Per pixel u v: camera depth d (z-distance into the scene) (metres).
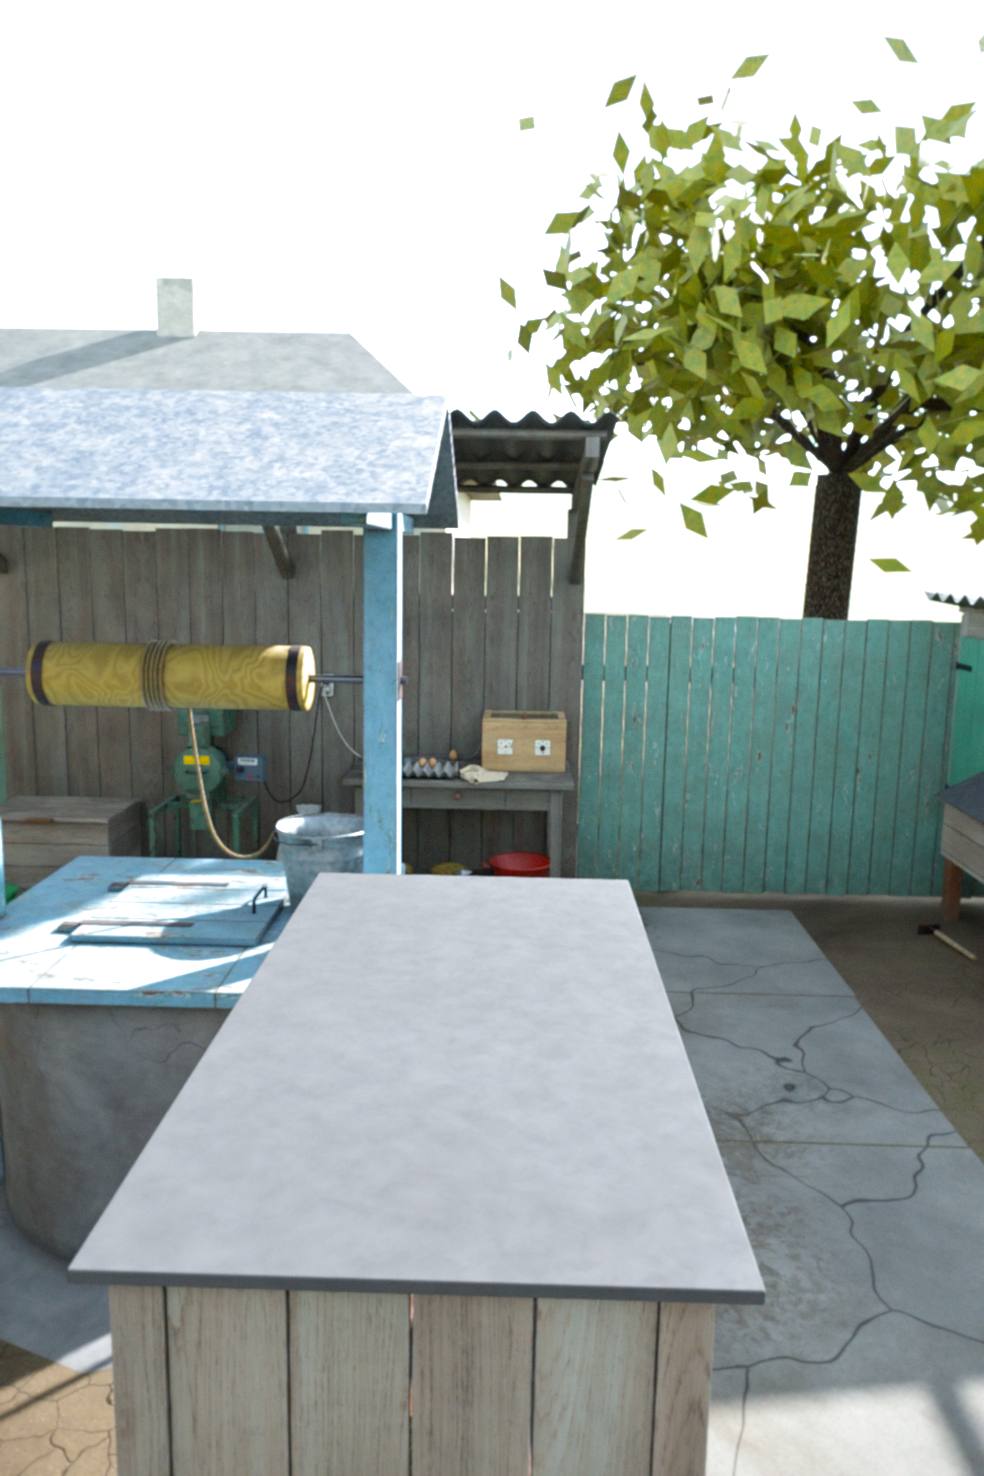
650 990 1.621
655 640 5.543
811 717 5.591
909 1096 3.630
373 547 2.730
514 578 5.356
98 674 2.765
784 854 5.713
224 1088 1.300
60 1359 2.382
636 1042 1.445
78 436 2.458
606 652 5.558
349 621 5.409
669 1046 1.435
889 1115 3.502
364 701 2.796
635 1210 1.072
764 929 5.253
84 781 5.573
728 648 5.541
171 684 2.766
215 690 2.769
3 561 5.356
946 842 4.599
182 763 5.127
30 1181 2.741
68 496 2.187
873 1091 3.660
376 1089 1.305
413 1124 1.226
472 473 5.284
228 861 3.573
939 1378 2.373
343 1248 1.005
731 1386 2.339
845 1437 2.208
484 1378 1.005
